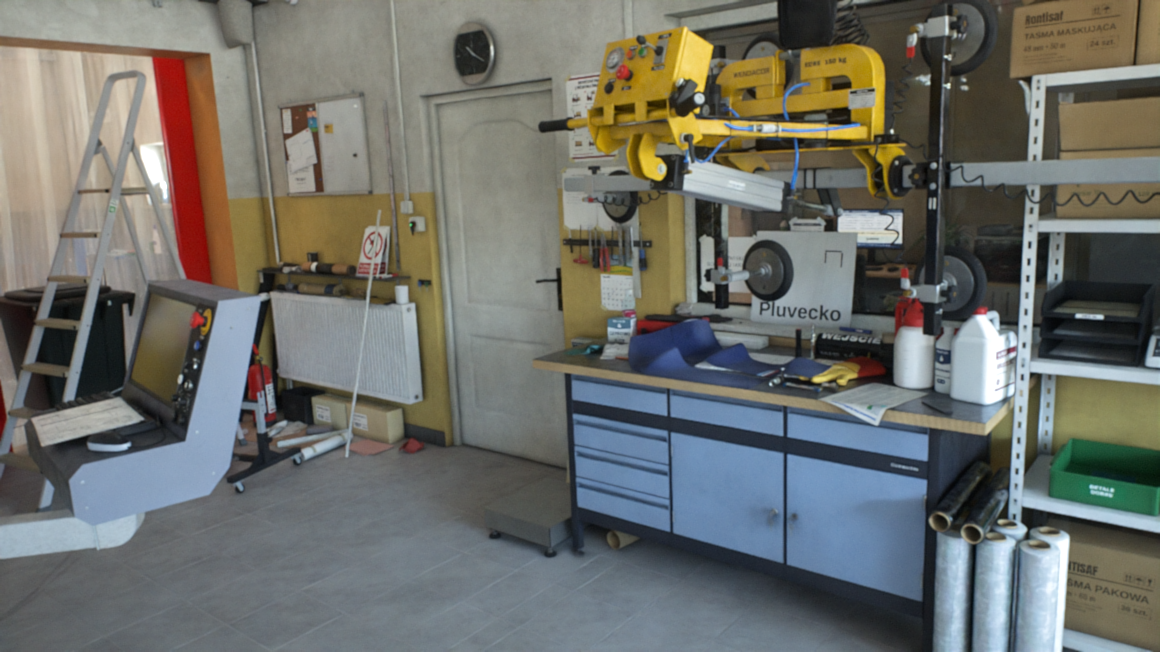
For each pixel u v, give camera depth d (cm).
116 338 515.0
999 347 252.9
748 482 294.8
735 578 328.9
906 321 275.3
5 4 457.7
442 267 487.0
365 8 481.3
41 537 216.0
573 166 406.2
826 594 313.7
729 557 305.7
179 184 576.2
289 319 564.1
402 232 495.1
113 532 219.2
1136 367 238.5
